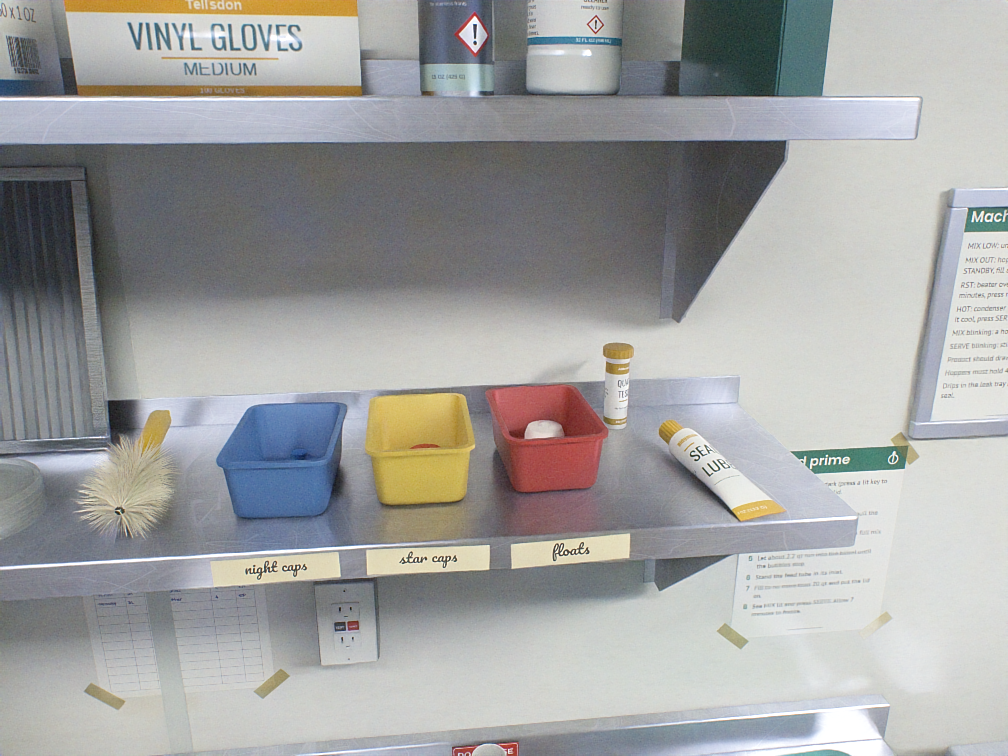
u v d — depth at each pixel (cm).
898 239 99.6
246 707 109.9
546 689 114.7
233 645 106.6
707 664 116.6
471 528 73.7
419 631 109.3
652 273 97.4
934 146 96.4
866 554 113.6
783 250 98.3
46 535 72.5
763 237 97.5
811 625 116.4
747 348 101.8
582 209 94.0
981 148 97.2
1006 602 119.3
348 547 70.8
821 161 95.4
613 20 74.6
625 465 86.1
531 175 92.1
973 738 127.0
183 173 87.8
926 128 95.6
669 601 112.4
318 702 111.0
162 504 77.9
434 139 60.9
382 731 113.7
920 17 91.6
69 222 86.3
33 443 88.6
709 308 99.6
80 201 85.9
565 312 97.6
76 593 69.1
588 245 95.4
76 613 102.7
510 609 109.9
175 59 67.8
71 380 88.4
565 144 91.5
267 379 96.0
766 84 67.0
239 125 59.0
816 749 119.0
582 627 112.1
